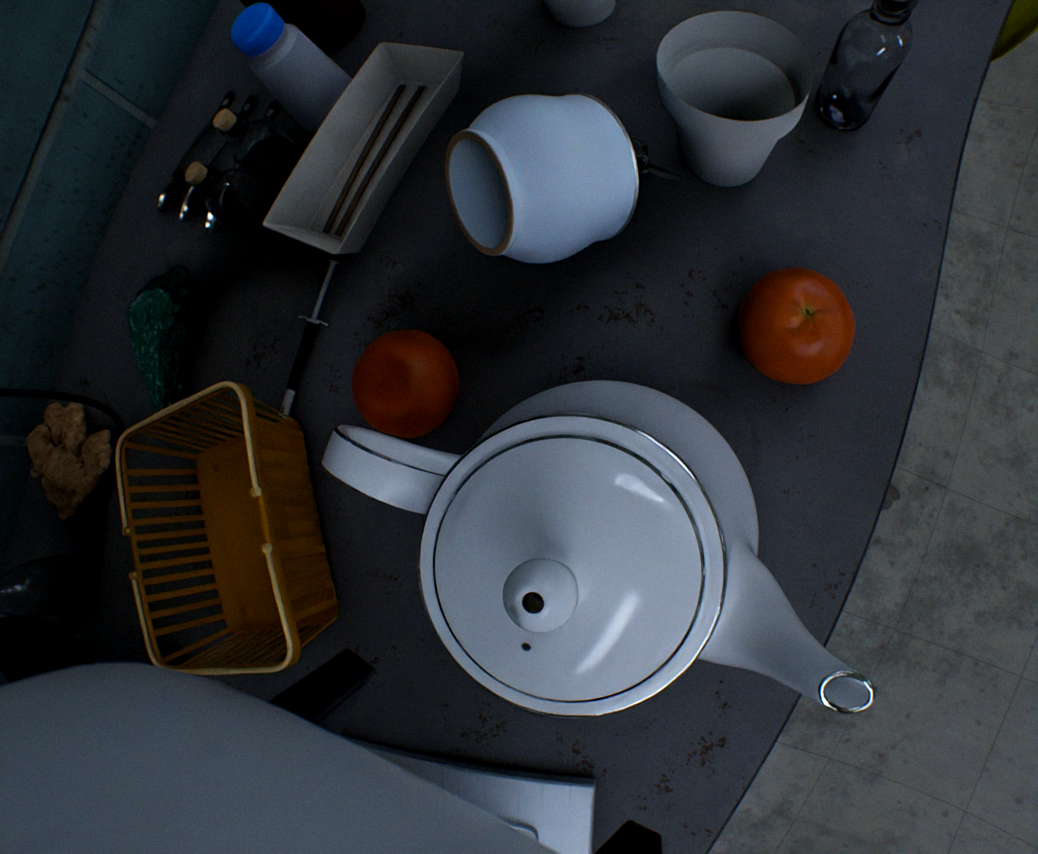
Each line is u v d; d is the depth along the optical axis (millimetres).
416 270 345
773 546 279
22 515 449
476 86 351
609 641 149
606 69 328
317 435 352
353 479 184
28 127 373
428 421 294
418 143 344
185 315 366
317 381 356
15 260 398
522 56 345
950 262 897
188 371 391
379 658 328
